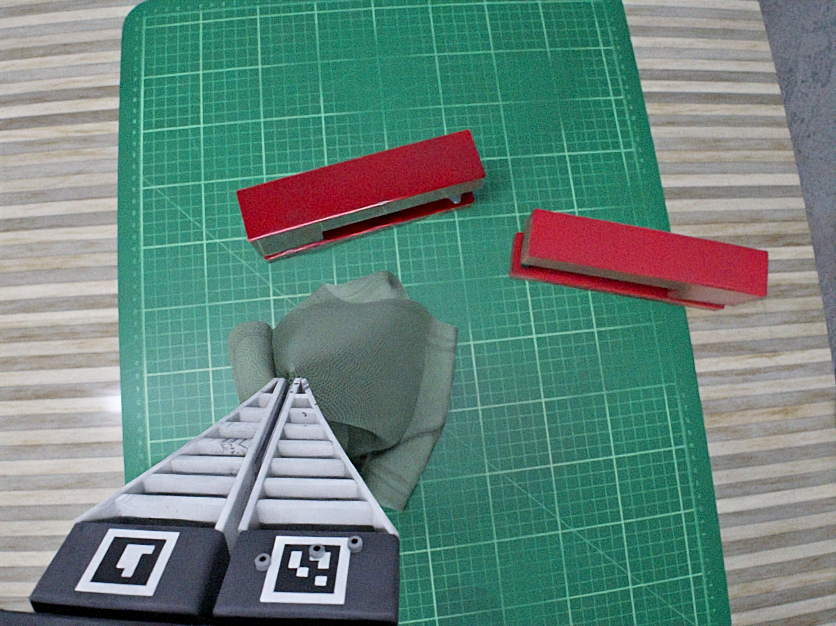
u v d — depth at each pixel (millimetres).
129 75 458
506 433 432
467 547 416
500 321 446
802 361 463
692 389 449
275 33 474
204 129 455
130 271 431
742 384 456
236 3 476
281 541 132
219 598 119
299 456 169
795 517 440
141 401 416
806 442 451
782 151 495
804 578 432
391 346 323
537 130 476
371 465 411
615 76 491
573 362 445
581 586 417
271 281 438
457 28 487
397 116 469
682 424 443
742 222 480
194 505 143
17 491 400
